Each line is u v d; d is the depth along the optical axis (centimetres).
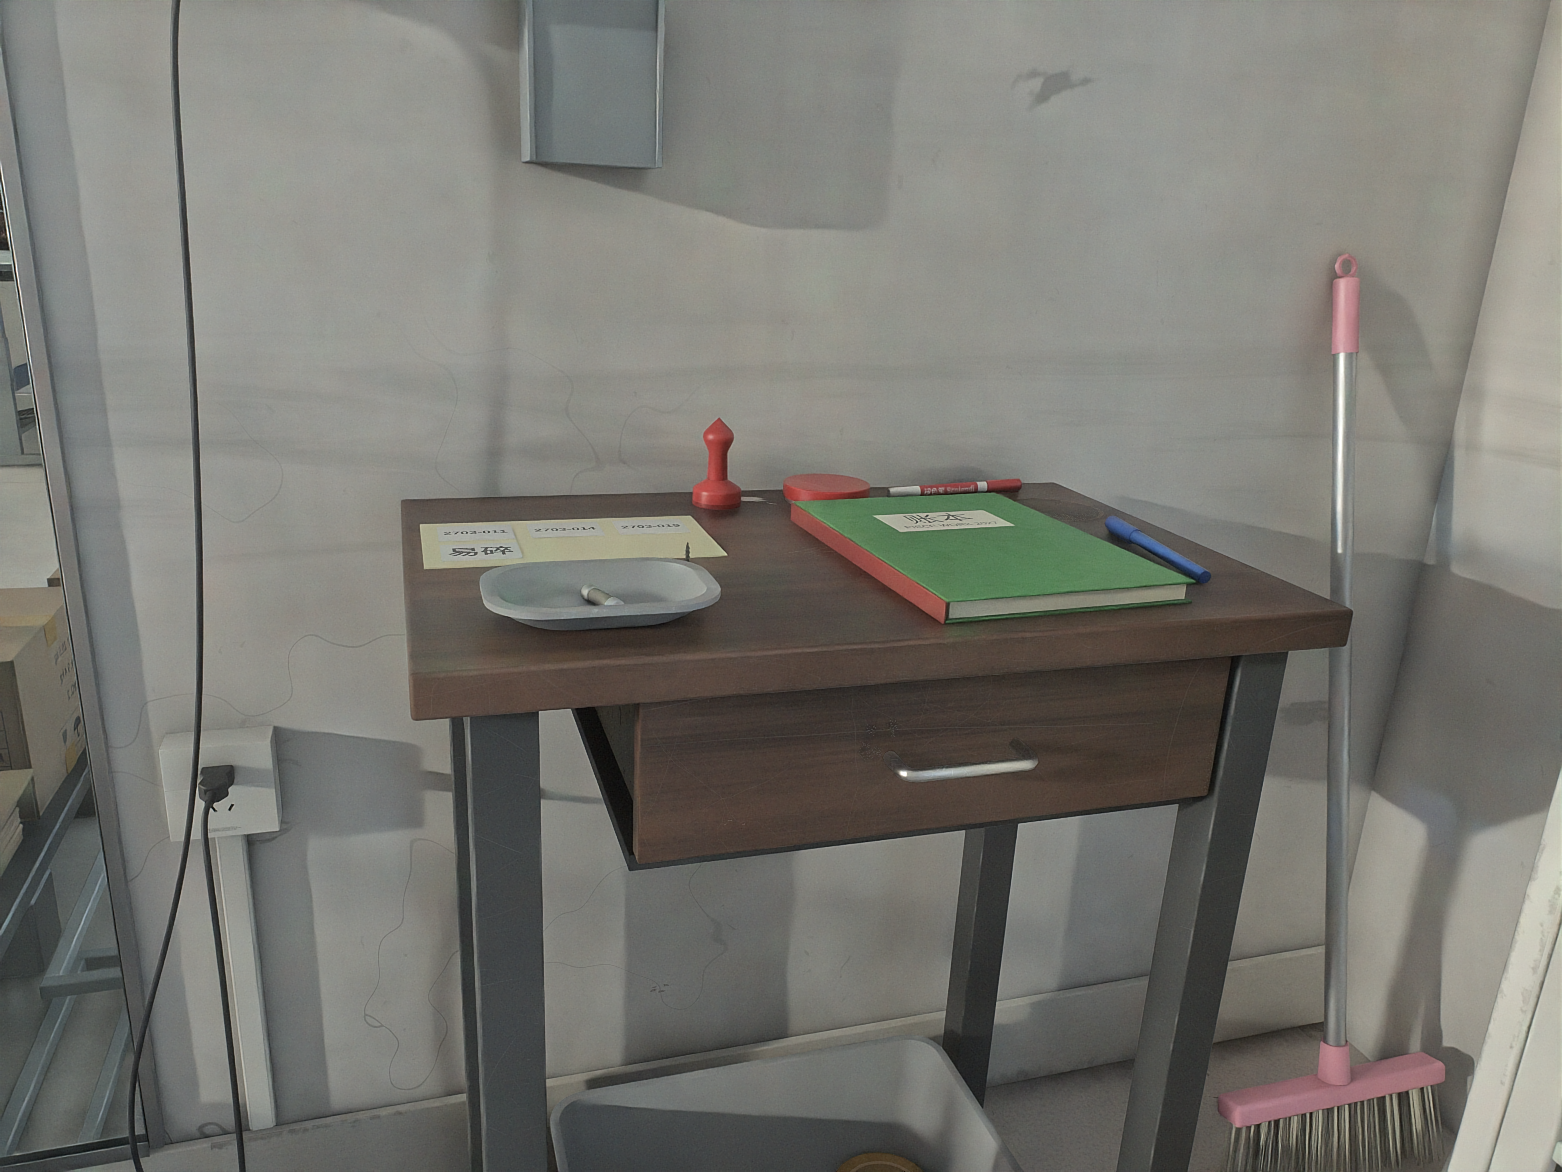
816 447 110.1
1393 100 117.0
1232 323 119.5
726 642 68.4
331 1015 113.5
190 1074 111.0
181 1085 111.1
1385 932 145.7
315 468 97.4
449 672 62.4
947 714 75.3
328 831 107.6
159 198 88.1
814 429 109.5
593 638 68.1
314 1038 113.7
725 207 100.7
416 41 89.9
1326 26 112.3
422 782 108.8
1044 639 73.1
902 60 101.3
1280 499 128.3
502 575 72.8
